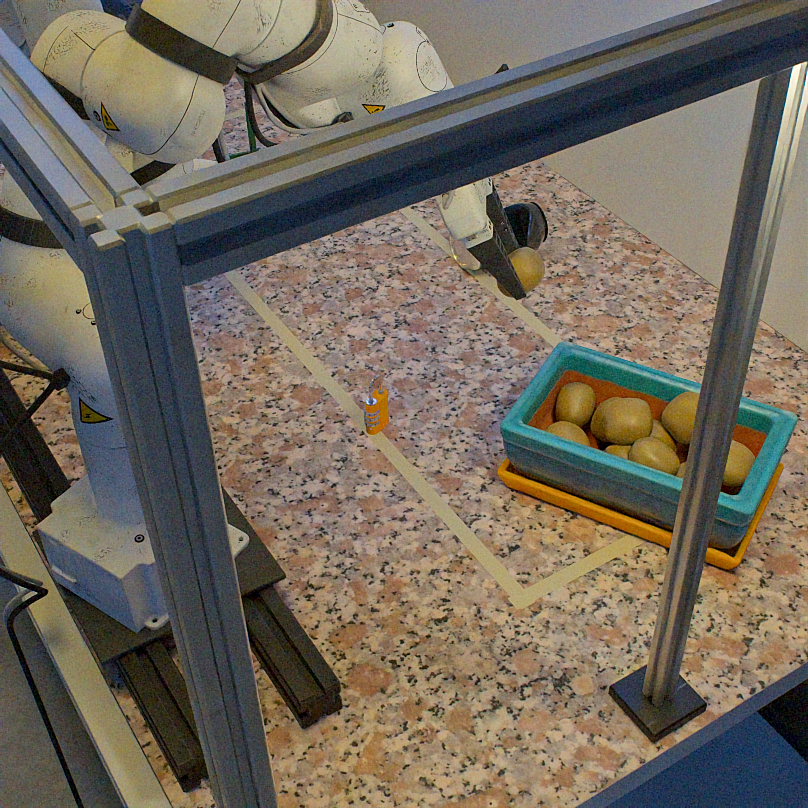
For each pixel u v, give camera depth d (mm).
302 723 1015
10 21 1308
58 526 1036
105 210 454
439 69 1021
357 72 940
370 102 1015
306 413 1315
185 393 484
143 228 433
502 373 1358
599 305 1447
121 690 1054
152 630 1044
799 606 1107
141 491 533
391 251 1539
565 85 505
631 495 1137
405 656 1075
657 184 1490
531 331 1413
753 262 707
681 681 1035
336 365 1374
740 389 784
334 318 1439
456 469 1247
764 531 1175
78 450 1280
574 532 1179
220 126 874
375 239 1560
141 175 1200
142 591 1024
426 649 1080
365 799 972
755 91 1288
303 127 1005
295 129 982
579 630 1092
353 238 1563
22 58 534
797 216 1304
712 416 794
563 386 1250
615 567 1146
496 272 1124
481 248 1096
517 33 1625
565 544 1168
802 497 1208
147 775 996
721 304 743
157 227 433
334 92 955
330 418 1309
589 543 1169
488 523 1191
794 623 1093
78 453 1276
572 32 1521
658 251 1527
